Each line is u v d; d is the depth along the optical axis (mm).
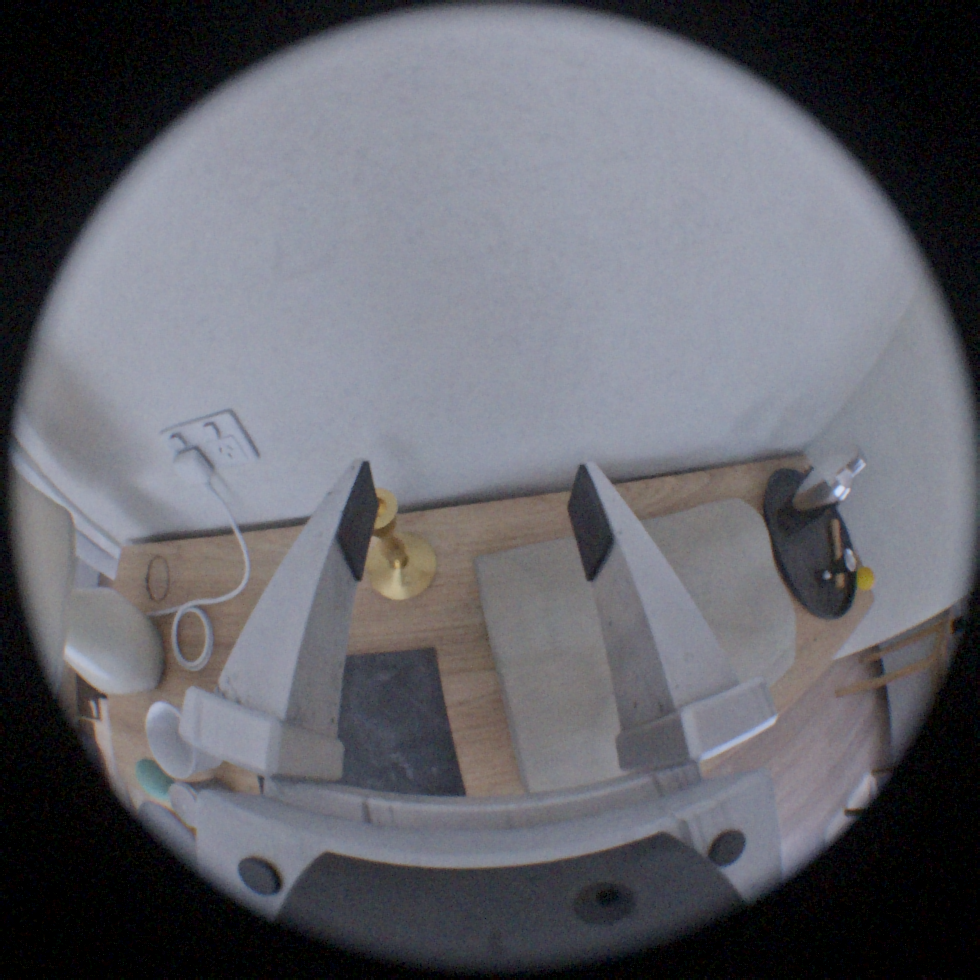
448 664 330
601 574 90
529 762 242
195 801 113
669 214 177
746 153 108
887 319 242
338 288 194
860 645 405
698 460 531
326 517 79
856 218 112
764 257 201
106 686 128
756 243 189
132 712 179
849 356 335
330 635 67
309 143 95
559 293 239
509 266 212
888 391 331
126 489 260
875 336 285
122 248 73
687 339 296
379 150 117
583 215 180
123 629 183
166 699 220
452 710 301
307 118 79
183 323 158
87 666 109
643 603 65
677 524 394
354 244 170
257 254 147
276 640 51
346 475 92
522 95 96
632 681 64
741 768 734
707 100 75
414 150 123
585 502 100
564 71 77
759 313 266
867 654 925
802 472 567
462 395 314
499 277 219
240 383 229
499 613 316
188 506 334
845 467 314
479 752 275
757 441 525
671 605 65
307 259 167
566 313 256
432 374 285
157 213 75
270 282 169
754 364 339
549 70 77
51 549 83
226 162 78
